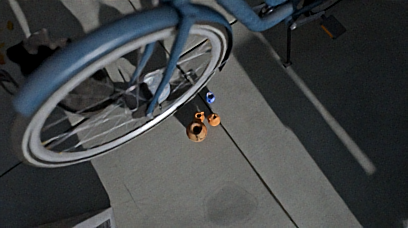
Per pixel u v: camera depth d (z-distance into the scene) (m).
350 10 1.238
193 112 1.113
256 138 1.086
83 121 1.109
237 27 1.216
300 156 1.066
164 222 1.004
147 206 1.019
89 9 1.244
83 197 1.027
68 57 0.370
